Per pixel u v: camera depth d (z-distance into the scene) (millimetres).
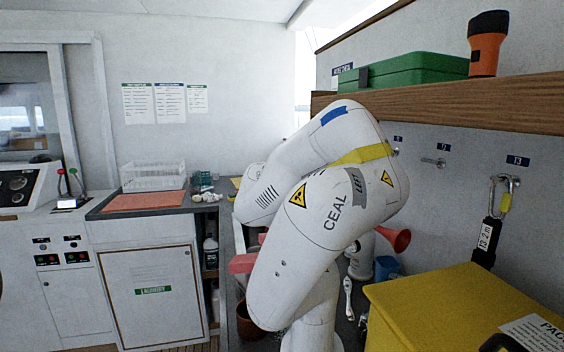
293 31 1914
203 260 1585
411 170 677
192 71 1782
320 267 231
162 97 1764
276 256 253
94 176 1751
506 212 402
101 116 1589
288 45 1930
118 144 1751
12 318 1232
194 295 1405
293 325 430
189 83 1796
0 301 1195
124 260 1243
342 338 560
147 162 1781
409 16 633
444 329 281
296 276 243
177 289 1366
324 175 232
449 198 557
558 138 346
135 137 1775
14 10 1374
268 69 1933
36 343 1302
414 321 296
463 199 521
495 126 228
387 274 680
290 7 1548
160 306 1361
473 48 307
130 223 1237
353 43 925
